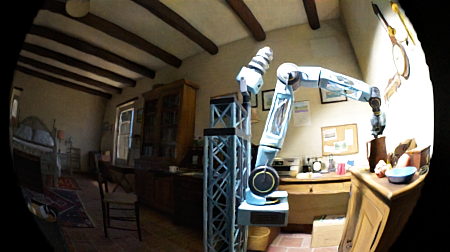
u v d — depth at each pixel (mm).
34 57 1830
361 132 1479
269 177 690
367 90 584
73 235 879
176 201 2016
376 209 352
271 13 1954
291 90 750
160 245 1331
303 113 1897
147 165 2596
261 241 1142
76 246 723
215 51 2728
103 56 2570
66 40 1816
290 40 2121
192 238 1597
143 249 1176
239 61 2509
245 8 1768
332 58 1776
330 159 1538
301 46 2024
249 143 964
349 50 1648
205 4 1851
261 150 740
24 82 2147
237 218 707
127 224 1673
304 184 1287
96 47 2415
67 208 1415
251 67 1073
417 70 319
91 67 2997
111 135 4461
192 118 2686
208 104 2670
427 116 261
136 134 3642
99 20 1722
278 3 1753
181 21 2043
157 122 2777
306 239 1374
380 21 583
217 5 1872
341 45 1715
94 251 819
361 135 1473
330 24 1812
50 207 544
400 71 527
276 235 1564
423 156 218
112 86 4245
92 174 4426
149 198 2476
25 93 2263
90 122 4636
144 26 2169
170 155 2592
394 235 165
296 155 1862
